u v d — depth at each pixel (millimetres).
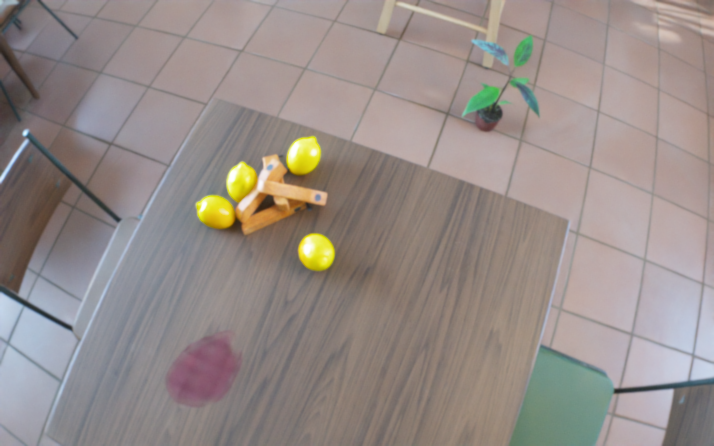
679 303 1724
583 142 1986
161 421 830
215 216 928
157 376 862
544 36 2215
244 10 2213
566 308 1711
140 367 866
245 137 1062
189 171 1027
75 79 2050
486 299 942
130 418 827
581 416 1128
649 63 2200
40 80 2054
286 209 960
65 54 2115
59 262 1709
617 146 1988
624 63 2184
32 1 2295
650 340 1668
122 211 1800
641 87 2131
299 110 1992
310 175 1031
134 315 904
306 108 1996
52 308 1638
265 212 971
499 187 1887
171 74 2057
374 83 2056
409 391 872
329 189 1020
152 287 928
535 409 1136
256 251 964
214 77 2051
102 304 909
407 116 1996
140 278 933
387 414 855
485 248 982
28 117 1967
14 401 1487
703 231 1849
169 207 994
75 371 852
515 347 907
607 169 1940
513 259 975
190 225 980
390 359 894
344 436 838
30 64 2097
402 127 1975
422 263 966
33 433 1449
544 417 1128
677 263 1789
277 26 2172
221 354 885
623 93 2107
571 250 1799
